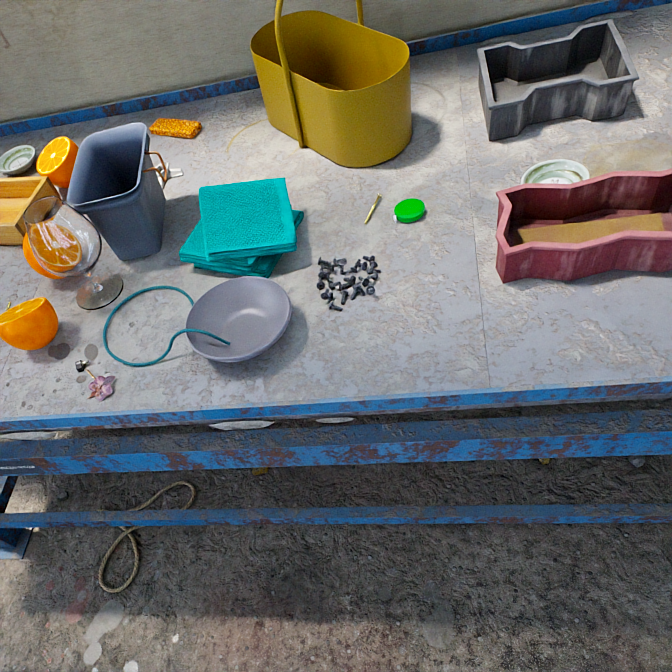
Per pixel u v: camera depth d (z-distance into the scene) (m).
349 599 1.454
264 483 1.687
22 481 1.900
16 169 1.284
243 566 1.566
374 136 0.996
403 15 1.187
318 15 1.103
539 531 1.437
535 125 0.999
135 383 0.900
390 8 1.178
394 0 1.166
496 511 1.312
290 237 0.922
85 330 0.992
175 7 1.207
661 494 1.420
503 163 0.968
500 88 1.065
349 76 1.142
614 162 0.910
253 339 0.880
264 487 1.680
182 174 1.167
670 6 1.084
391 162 1.038
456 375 0.773
